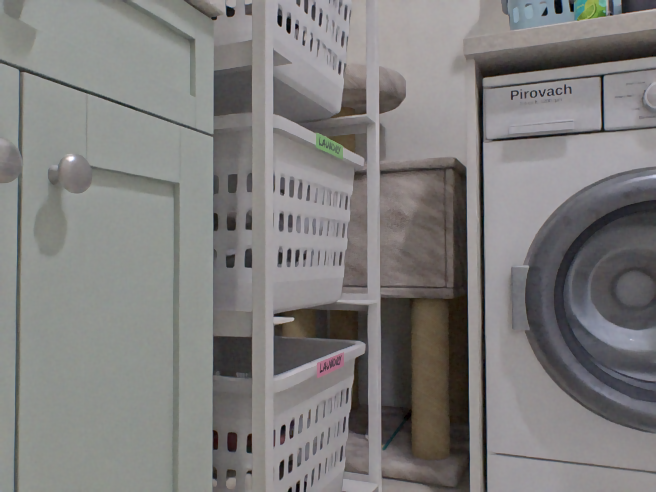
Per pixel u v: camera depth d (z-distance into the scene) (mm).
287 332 1443
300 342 1114
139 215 563
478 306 1103
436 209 1279
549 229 1041
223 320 725
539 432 1073
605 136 1044
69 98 476
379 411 1081
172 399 605
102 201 518
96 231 511
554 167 1075
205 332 648
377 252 1085
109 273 525
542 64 1147
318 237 917
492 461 1105
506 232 1105
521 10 1173
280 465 973
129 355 547
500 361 1103
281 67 826
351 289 1352
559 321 1031
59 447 461
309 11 896
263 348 683
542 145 1085
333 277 987
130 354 548
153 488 575
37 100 447
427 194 1288
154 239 583
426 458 1298
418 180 1297
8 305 421
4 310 418
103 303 517
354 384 1736
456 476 1222
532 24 1165
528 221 1090
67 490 468
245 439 748
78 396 479
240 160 755
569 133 1074
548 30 1038
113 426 526
